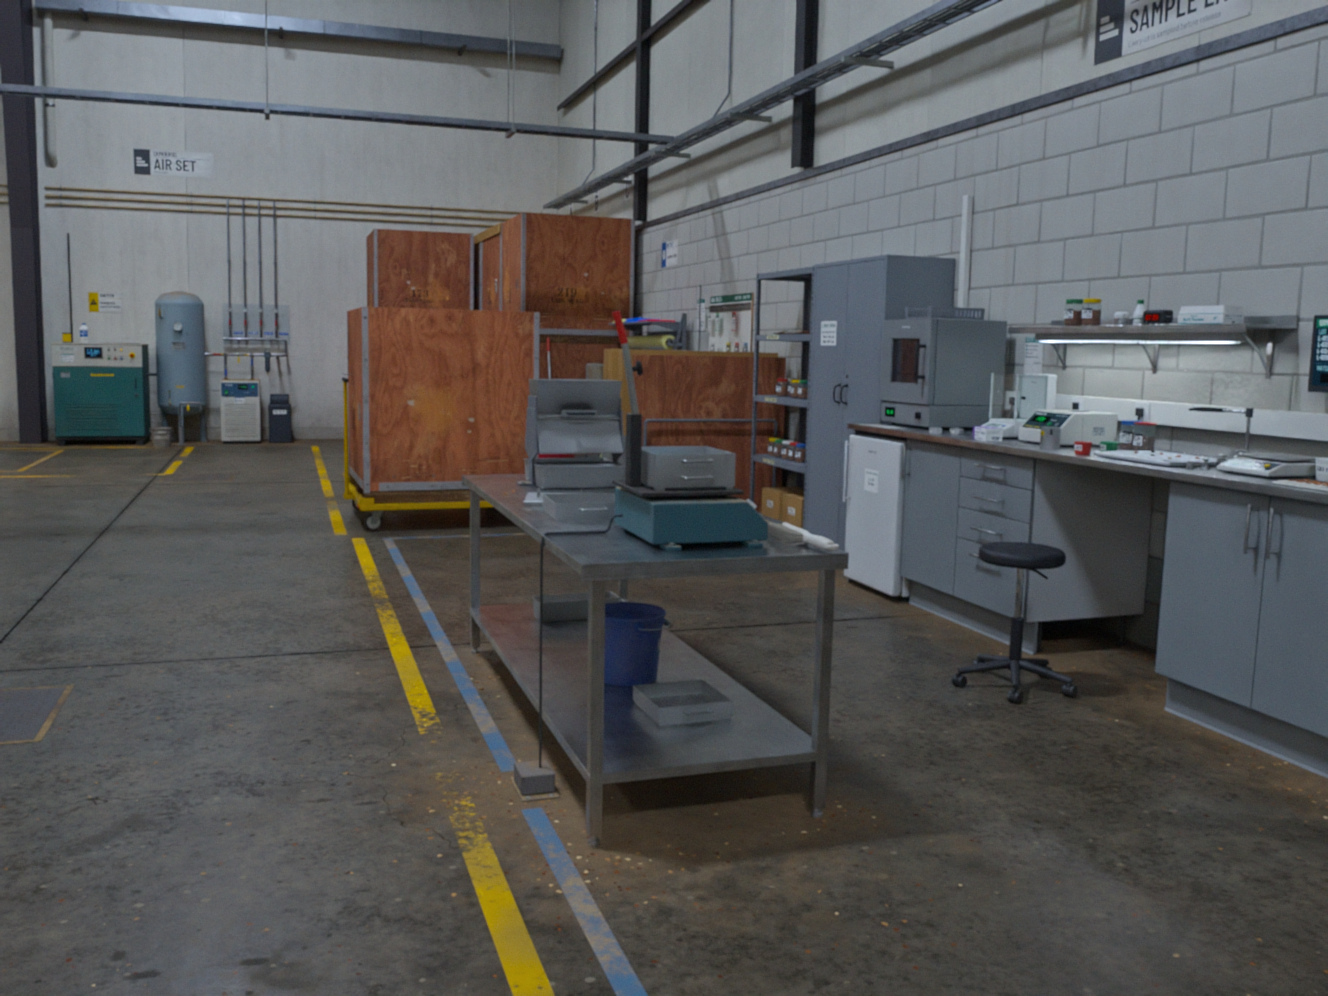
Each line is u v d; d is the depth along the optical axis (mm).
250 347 14728
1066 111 5549
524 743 3704
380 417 7661
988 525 5132
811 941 2489
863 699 4257
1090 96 5376
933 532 5573
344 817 3086
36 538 7224
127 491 9553
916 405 5959
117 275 14103
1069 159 5538
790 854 2924
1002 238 6074
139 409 13625
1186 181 4815
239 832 2971
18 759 3433
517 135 15491
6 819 3000
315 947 2412
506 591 5996
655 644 3704
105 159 13887
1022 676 4604
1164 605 4099
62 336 13408
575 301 11958
